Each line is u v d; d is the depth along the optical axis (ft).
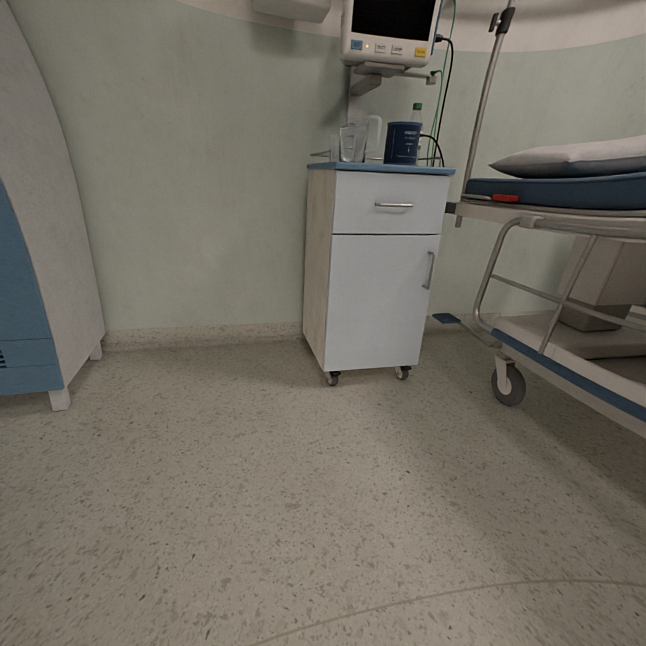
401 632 2.397
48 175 4.054
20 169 3.595
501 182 4.424
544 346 3.483
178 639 2.337
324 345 4.691
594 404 3.518
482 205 4.582
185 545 2.814
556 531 3.142
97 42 4.438
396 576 2.677
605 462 3.952
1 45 3.871
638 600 2.849
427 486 3.461
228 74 4.770
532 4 5.392
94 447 3.734
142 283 5.451
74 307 4.421
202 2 4.506
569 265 4.407
